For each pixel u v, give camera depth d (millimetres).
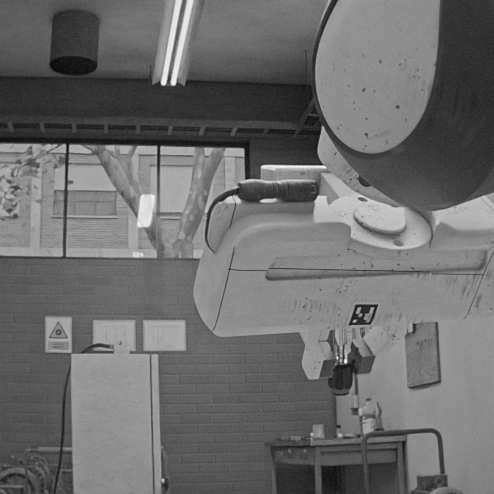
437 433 4275
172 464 6299
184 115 7030
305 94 7286
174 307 6614
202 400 6470
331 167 465
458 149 297
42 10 5799
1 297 6368
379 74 301
